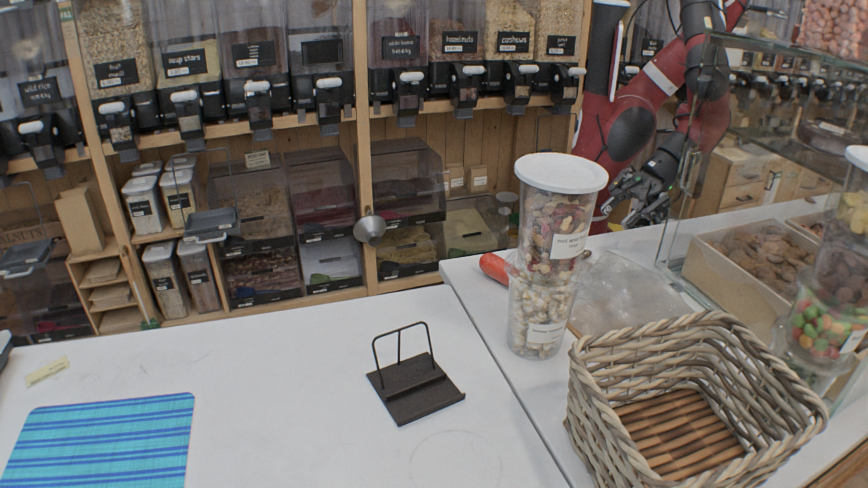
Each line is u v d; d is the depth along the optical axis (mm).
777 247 812
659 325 539
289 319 737
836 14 475
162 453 493
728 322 550
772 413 472
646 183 877
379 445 537
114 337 667
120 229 1420
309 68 1506
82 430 502
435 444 541
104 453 479
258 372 631
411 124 1552
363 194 1721
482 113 2258
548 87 1763
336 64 1508
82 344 644
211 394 587
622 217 2376
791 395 454
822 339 448
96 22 1123
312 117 1517
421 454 528
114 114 1165
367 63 1527
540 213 564
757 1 3383
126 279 1519
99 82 1167
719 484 379
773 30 3614
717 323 562
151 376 604
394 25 1668
